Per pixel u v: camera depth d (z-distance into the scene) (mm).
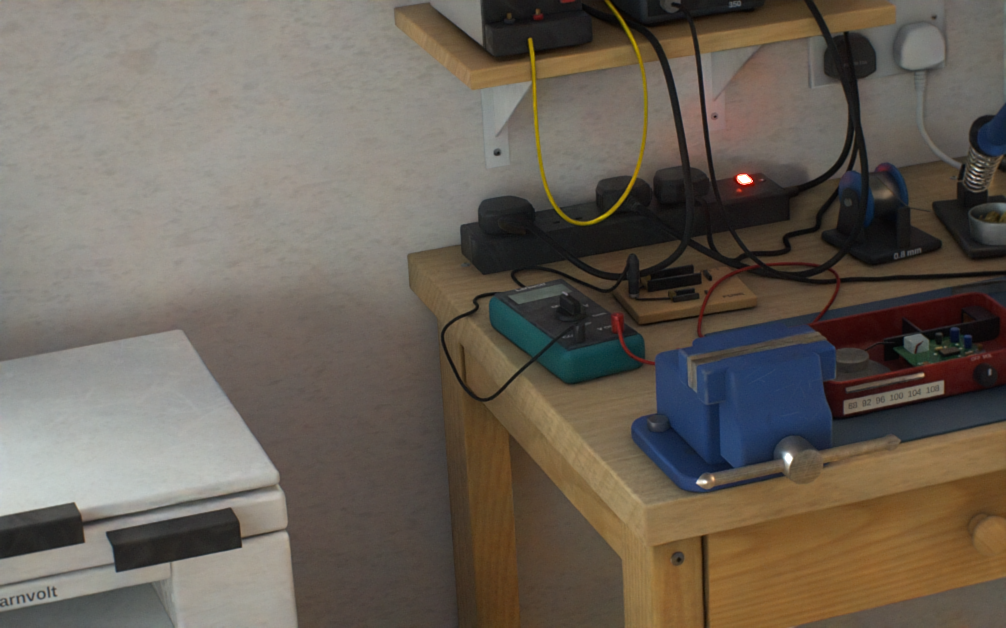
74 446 2341
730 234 2760
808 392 2212
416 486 2858
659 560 2304
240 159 2678
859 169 2898
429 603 2909
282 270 2731
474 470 2765
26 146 2605
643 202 2742
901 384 2360
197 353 2507
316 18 2654
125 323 2697
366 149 2716
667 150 2820
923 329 2494
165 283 2696
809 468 2181
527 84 2628
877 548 2362
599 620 2982
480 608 2820
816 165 2880
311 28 2656
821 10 2591
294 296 2744
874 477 2300
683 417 2297
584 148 2790
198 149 2661
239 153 2676
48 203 2631
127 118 2628
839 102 2864
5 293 2647
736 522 2272
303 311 2752
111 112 2621
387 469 2841
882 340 2483
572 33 2510
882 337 2483
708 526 2264
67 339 2683
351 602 2879
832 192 2849
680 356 2236
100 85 2608
